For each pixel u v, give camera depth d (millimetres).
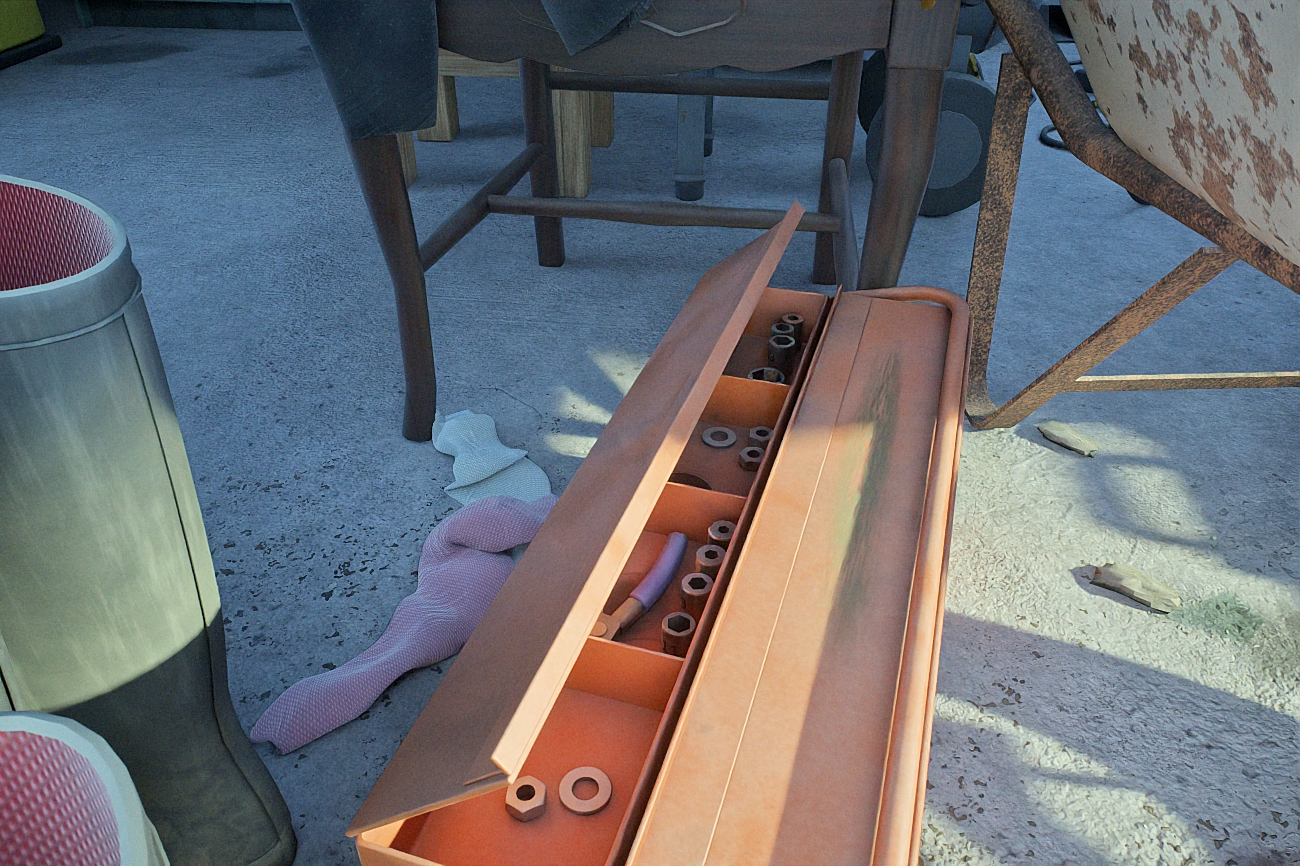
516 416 992
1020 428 970
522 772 460
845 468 575
